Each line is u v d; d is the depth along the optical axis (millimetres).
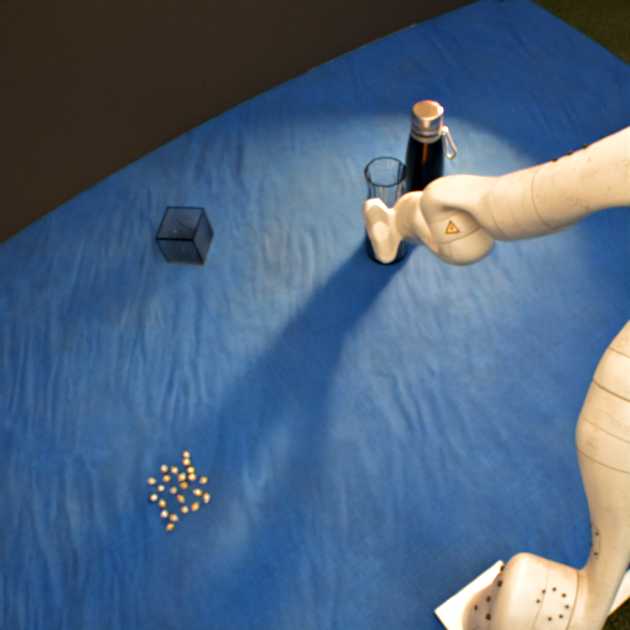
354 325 1030
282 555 878
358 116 1248
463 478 906
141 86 1110
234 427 968
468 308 1027
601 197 457
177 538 899
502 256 1068
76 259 1145
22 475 960
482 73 1289
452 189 628
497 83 1271
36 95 979
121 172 1238
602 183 451
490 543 862
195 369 1018
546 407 942
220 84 1222
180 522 909
